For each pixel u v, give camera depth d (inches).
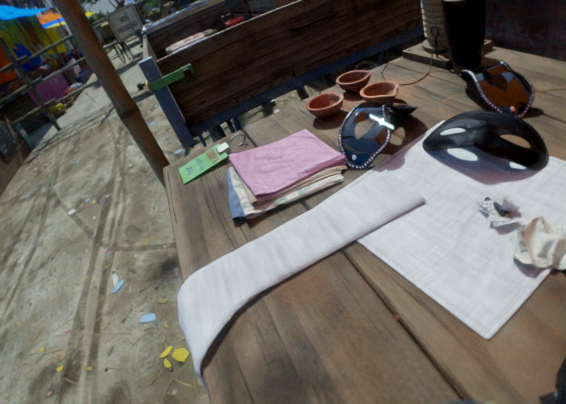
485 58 26.34
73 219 99.07
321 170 20.14
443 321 11.53
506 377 9.34
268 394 11.54
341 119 25.39
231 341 13.76
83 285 71.79
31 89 193.58
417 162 18.65
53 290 73.99
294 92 117.86
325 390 11.05
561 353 9.19
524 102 18.60
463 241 13.73
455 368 10.15
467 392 9.46
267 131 27.75
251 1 63.33
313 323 13.26
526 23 57.43
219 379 12.55
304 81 42.26
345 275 14.56
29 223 109.60
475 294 11.78
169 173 27.71
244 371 12.53
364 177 19.14
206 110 38.88
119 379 49.86
